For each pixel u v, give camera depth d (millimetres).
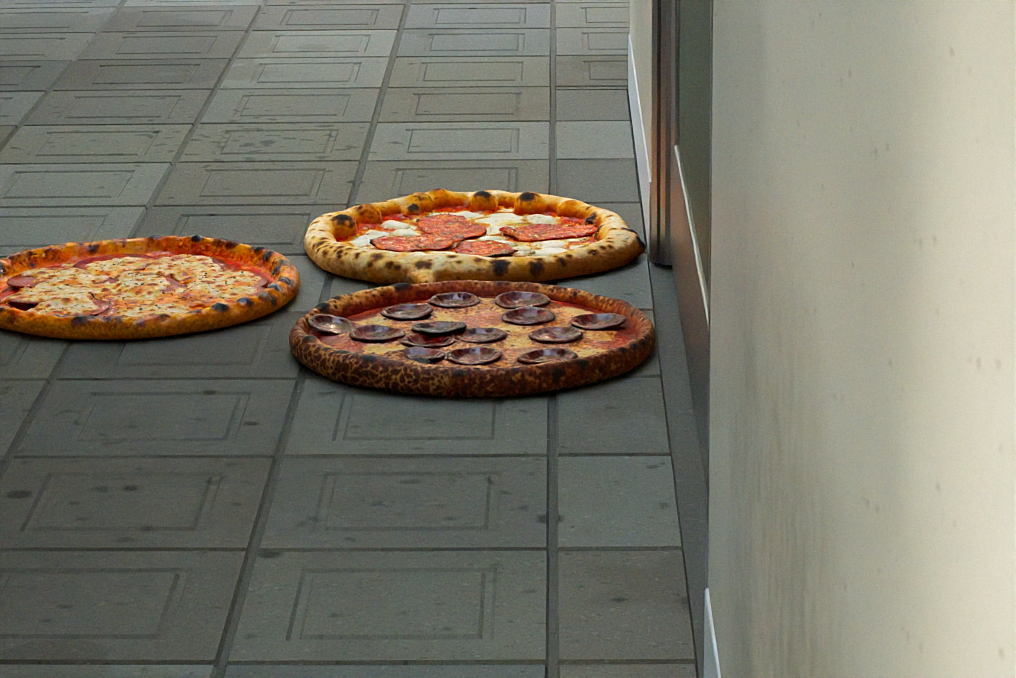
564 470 2137
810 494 1009
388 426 2241
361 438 2216
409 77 3579
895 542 753
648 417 2257
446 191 2891
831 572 932
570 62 3662
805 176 1022
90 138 3259
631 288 2623
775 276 1167
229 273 2641
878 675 794
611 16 3982
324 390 2333
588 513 2047
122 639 1832
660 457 2164
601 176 3052
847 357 877
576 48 3754
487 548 1984
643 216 2899
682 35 2488
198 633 1835
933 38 671
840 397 900
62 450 2191
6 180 3062
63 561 1960
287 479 2123
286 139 3241
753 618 1309
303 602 1893
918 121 701
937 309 668
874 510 803
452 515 2046
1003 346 568
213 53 3748
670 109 2658
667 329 2508
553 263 2636
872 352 807
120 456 2179
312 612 1870
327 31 3893
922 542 697
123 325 2463
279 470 2155
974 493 609
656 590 1902
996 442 578
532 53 3725
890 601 765
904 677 734
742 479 1384
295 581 1923
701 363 2109
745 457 1360
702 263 2169
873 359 804
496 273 2618
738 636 1419
